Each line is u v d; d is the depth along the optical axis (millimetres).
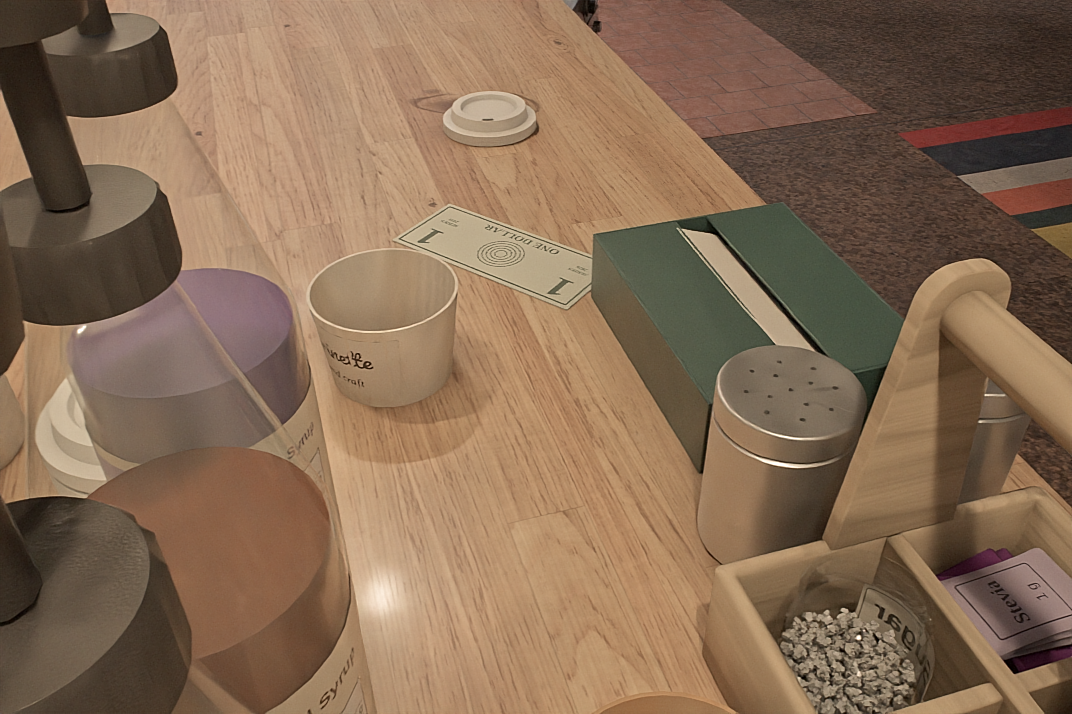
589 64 982
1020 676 358
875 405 363
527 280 669
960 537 425
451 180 789
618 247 610
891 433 366
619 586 462
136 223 176
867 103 3117
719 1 3918
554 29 1064
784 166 2778
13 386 586
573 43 1030
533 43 1031
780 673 356
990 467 454
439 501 507
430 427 553
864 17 3754
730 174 791
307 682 238
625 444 540
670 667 427
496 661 430
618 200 759
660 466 526
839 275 582
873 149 2857
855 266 2359
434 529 492
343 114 893
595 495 509
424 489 514
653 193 768
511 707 412
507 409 564
